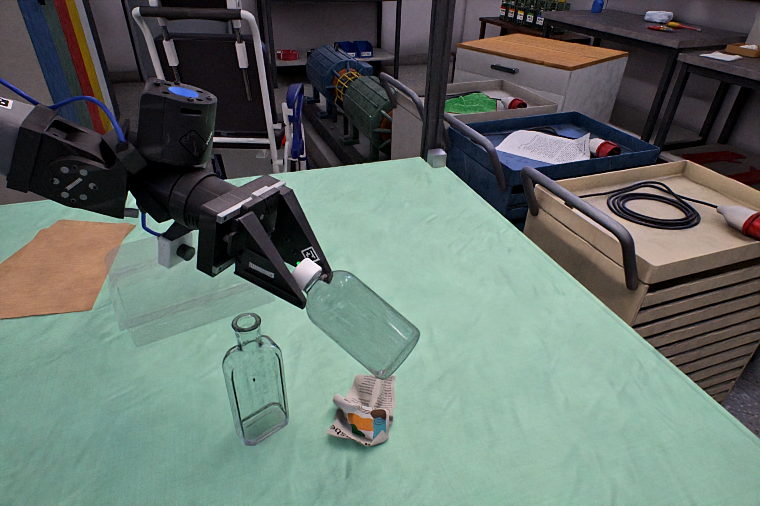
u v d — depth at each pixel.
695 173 1.426
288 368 0.662
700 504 0.517
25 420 0.586
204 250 0.443
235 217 0.443
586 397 0.632
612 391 0.641
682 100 3.446
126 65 4.877
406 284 0.826
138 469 0.536
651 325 1.092
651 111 3.022
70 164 0.421
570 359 0.687
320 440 0.570
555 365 0.677
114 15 4.632
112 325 0.727
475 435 0.580
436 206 1.065
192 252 0.532
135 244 0.912
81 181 0.431
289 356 0.681
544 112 1.893
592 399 0.629
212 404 0.610
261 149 2.230
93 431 0.575
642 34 2.957
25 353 0.677
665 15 3.280
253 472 0.535
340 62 3.175
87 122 2.618
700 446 0.575
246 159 2.653
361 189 1.128
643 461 0.557
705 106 3.302
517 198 1.414
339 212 1.033
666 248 1.117
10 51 1.972
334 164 2.960
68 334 0.709
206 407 0.606
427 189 1.135
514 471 0.542
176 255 0.529
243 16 1.710
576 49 2.849
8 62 1.988
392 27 5.598
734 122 3.101
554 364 0.679
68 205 0.439
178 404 0.609
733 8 3.040
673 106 2.841
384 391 0.625
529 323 0.749
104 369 0.655
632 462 0.556
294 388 0.633
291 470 0.538
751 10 2.949
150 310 0.756
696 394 0.640
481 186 1.528
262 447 0.561
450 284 0.828
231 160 2.659
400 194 1.110
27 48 1.985
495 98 2.035
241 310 0.761
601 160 1.452
